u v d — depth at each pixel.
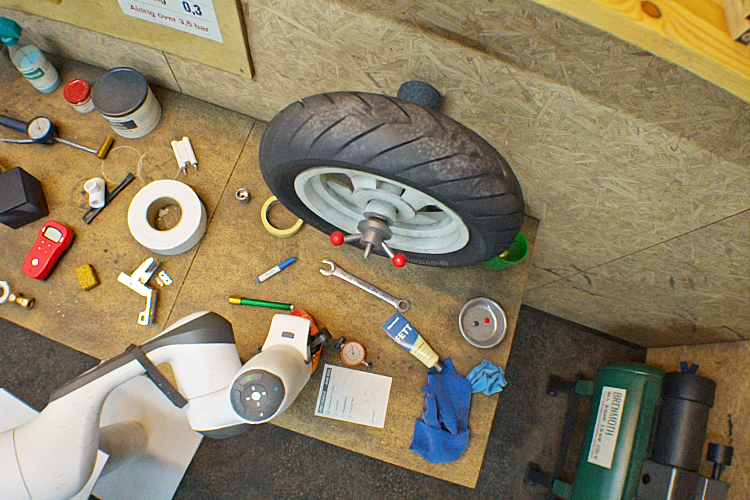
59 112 0.995
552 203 0.975
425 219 0.719
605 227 0.994
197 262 0.949
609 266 1.188
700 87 0.541
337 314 0.955
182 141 0.997
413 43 0.660
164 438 1.633
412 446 0.905
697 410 1.187
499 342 0.980
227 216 0.980
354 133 0.486
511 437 1.787
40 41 0.994
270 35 0.745
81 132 0.989
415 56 0.685
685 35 0.321
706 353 1.504
